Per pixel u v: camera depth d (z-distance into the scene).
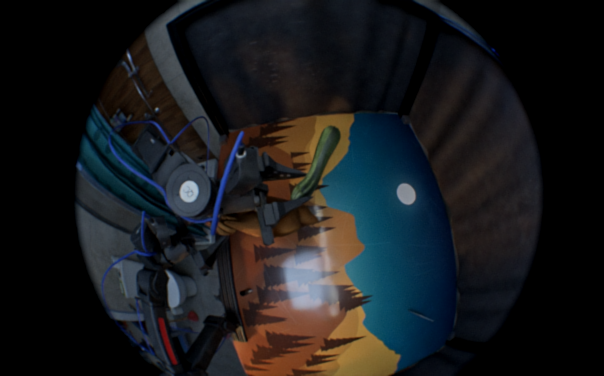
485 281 0.285
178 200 0.157
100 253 0.356
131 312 0.453
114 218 0.698
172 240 0.257
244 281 0.548
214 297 1.261
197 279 1.320
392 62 0.511
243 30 0.326
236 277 0.553
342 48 0.472
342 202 0.647
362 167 0.698
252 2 0.211
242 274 0.558
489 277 0.269
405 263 0.548
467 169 0.446
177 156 0.205
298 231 0.613
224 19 0.249
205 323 0.330
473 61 0.176
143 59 0.316
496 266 0.250
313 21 0.340
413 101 0.674
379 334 0.445
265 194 0.285
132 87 0.457
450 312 0.422
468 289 0.385
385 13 0.266
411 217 0.612
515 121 0.112
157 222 0.207
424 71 0.478
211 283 1.314
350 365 0.391
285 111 0.771
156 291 0.174
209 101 0.556
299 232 0.612
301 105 0.738
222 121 0.706
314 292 0.531
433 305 0.459
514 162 0.178
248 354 0.418
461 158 0.474
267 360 0.410
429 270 0.524
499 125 0.208
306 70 0.558
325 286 0.538
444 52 0.298
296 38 0.409
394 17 0.272
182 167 0.162
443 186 0.625
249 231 0.314
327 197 0.656
